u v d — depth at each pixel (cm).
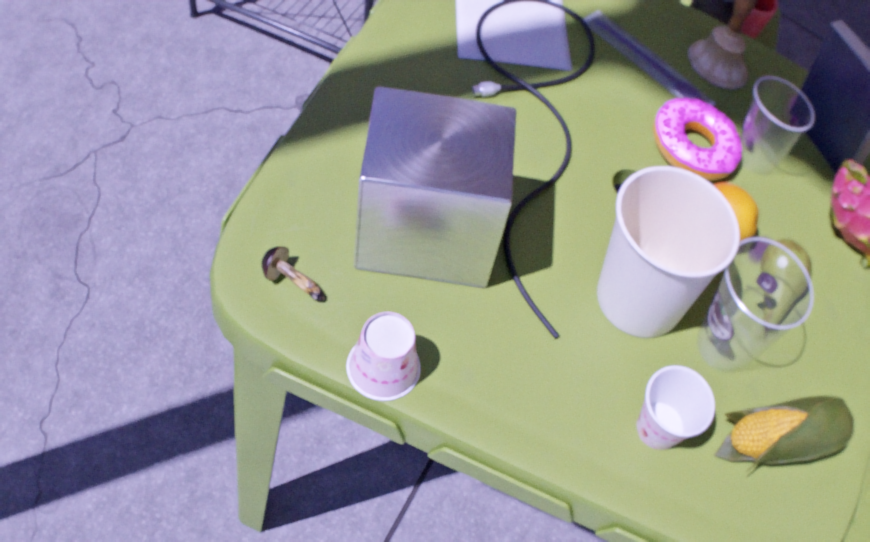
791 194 96.6
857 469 83.6
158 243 175.3
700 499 82.5
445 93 100.3
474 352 88.0
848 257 93.5
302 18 199.1
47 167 182.5
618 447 84.4
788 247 86.7
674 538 81.1
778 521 81.6
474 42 103.5
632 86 101.8
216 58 194.0
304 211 93.8
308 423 161.6
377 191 79.2
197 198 179.4
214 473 158.0
